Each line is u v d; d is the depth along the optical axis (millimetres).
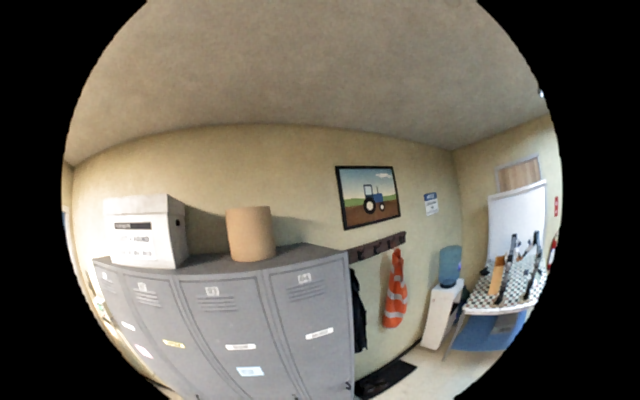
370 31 396
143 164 678
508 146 1014
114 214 322
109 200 310
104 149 472
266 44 439
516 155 889
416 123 1187
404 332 1212
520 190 790
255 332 438
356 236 1138
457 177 1978
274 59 526
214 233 820
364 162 1263
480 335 516
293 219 999
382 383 762
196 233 779
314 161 1107
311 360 477
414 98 837
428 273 1424
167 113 614
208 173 854
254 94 722
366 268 1131
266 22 335
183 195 779
